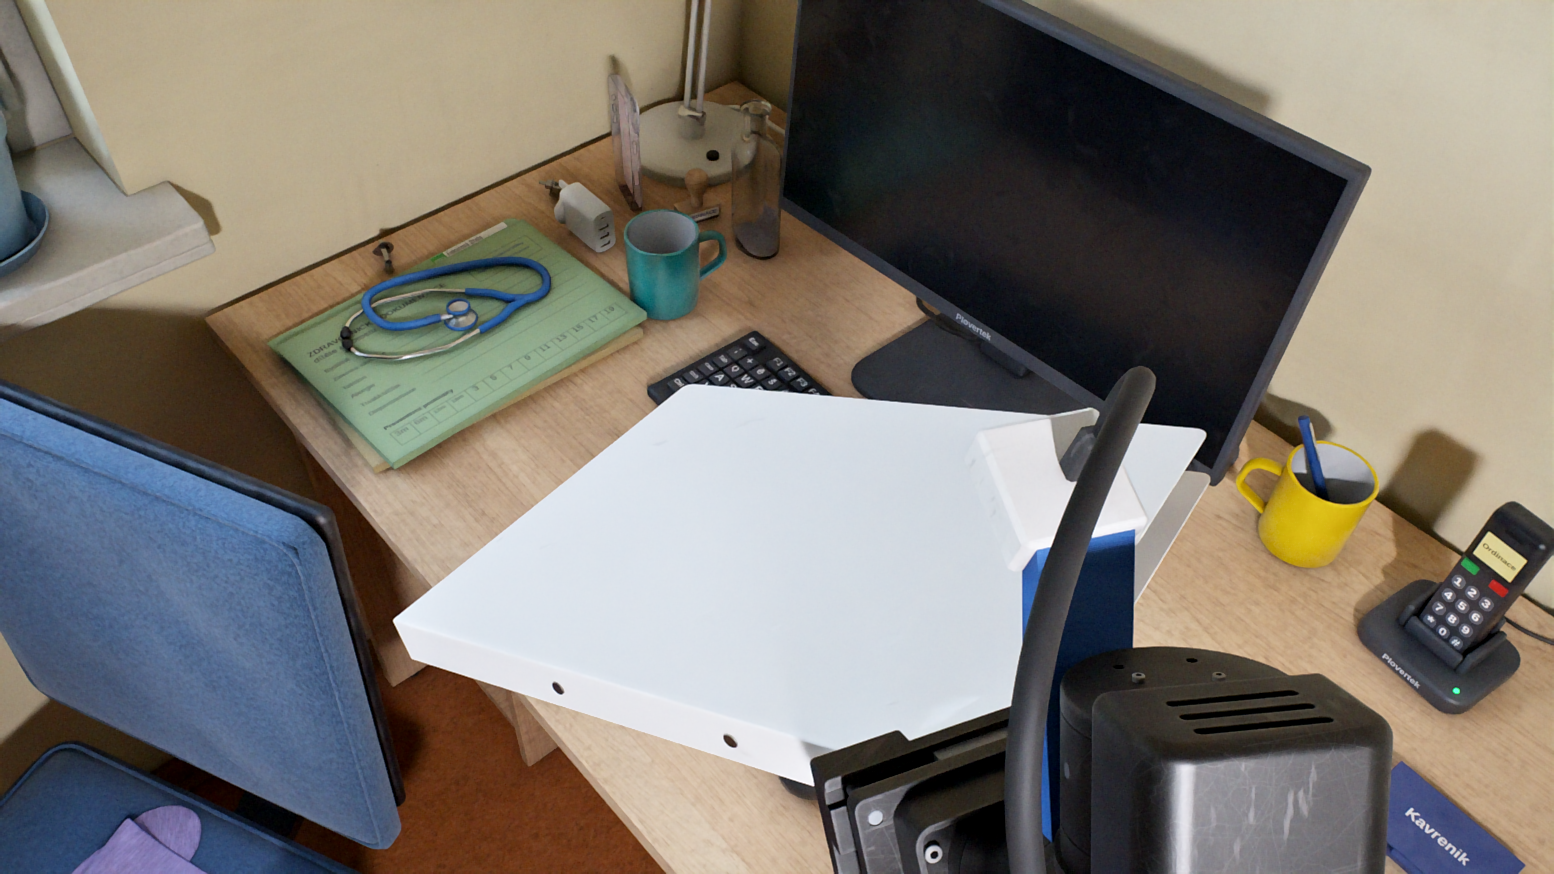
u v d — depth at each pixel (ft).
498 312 4.374
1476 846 3.165
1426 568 3.823
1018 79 3.403
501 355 4.230
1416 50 3.333
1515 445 3.671
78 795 4.185
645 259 4.258
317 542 2.898
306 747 3.438
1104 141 3.297
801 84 4.022
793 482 2.070
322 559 2.920
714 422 2.338
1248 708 0.872
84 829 4.097
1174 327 3.414
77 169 4.131
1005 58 3.402
